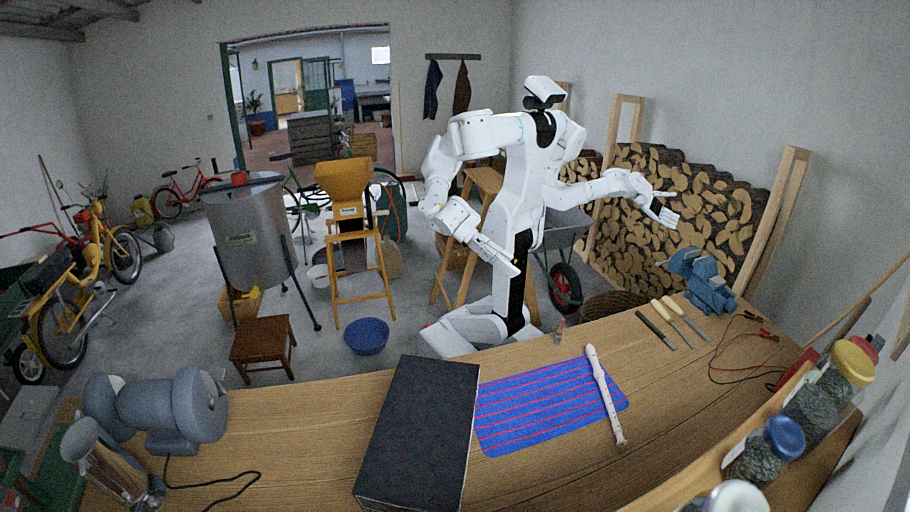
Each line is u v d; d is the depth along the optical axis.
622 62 2.433
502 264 0.981
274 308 2.396
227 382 1.763
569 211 2.601
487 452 0.675
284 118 11.491
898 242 0.697
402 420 0.627
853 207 0.935
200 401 0.562
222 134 3.782
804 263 1.261
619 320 1.038
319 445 0.676
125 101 3.069
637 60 2.266
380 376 0.865
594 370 0.842
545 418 0.745
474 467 0.645
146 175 3.637
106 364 1.693
